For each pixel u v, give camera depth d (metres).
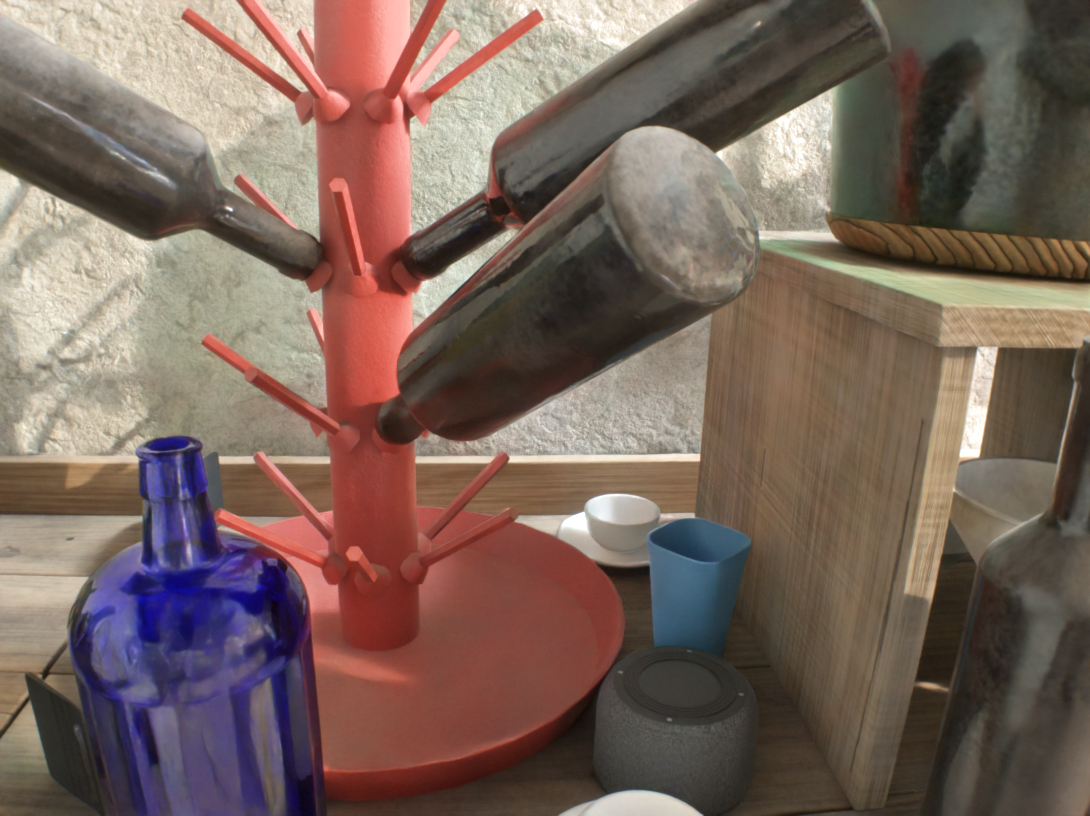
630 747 0.448
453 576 0.714
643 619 0.666
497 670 0.580
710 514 0.758
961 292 0.400
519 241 0.336
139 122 0.417
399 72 0.462
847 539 0.478
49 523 0.803
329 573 0.577
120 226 0.443
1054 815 0.305
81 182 0.411
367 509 0.561
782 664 0.576
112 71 0.746
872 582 0.445
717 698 0.461
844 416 0.483
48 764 0.458
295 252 0.501
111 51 0.741
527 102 0.782
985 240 0.459
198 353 0.828
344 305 0.523
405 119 0.510
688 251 0.287
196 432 0.852
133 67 0.747
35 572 0.705
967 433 0.913
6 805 0.435
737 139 0.419
